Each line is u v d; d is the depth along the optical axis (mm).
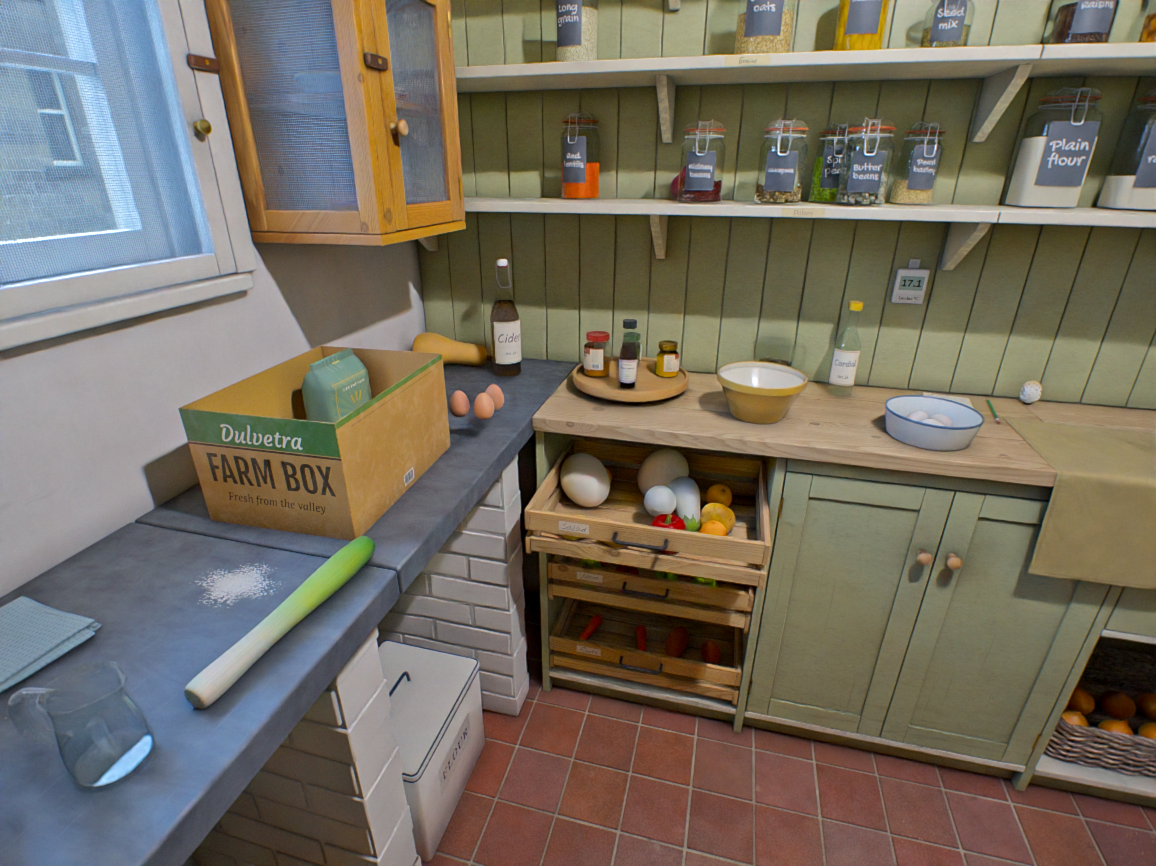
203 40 989
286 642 719
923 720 1470
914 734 1487
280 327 1255
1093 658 1715
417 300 1793
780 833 1383
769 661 1513
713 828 1395
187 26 958
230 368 1139
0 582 794
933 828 1389
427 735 1282
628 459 1646
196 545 906
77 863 483
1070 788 1465
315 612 768
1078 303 1378
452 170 1313
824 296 1518
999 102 1176
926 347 1503
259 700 639
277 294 1237
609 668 1666
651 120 1460
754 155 1433
